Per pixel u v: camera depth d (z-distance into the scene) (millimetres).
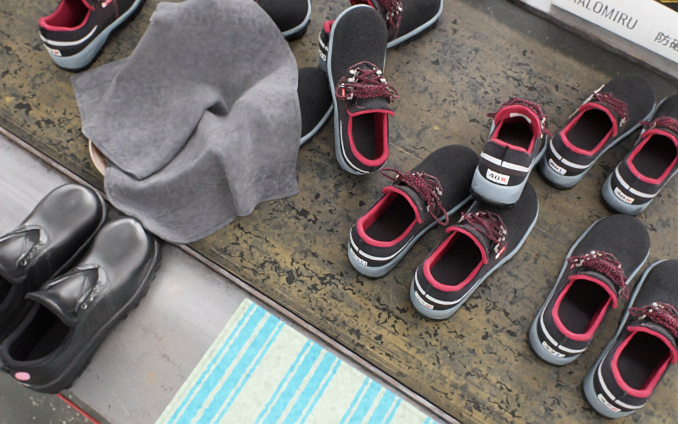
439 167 1203
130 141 1273
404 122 1329
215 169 1170
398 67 1382
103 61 1370
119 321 1158
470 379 1131
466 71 1381
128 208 1224
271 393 1110
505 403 1117
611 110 1179
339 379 1122
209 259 1211
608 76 1383
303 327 1156
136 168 1243
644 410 1117
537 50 1405
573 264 1104
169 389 1114
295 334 1150
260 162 1200
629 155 1206
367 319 1168
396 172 1184
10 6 1422
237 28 1281
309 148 1301
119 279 1111
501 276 1205
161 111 1301
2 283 1148
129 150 1266
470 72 1380
